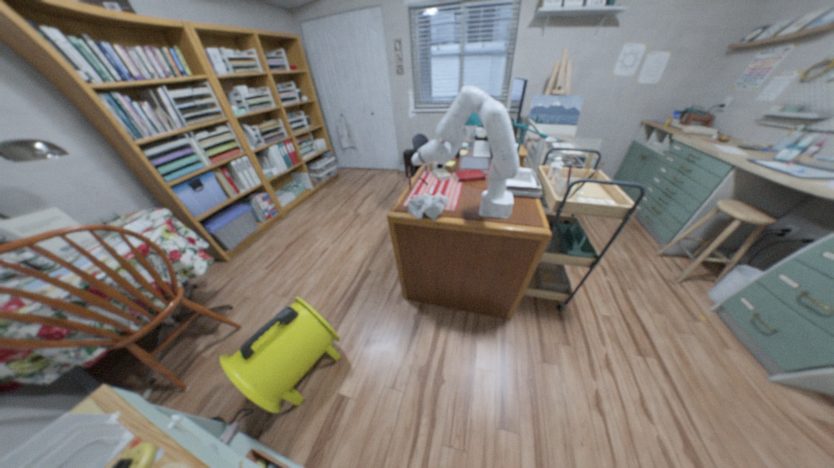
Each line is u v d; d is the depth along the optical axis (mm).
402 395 998
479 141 1857
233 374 748
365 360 1140
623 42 1779
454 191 1139
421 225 970
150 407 516
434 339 1218
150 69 1176
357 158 3442
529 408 919
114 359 1122
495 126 624
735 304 1039
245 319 1363
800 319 798
